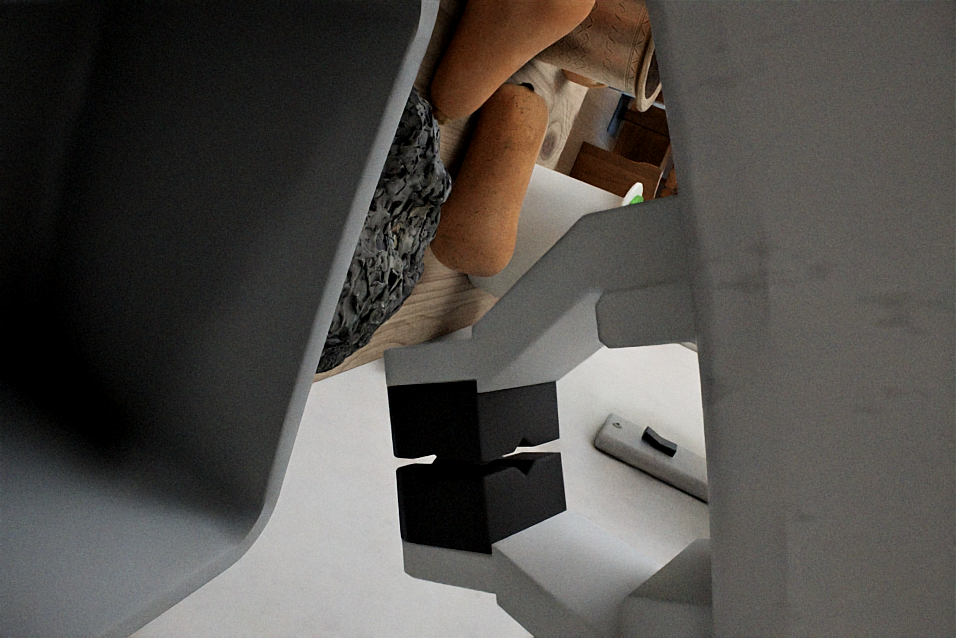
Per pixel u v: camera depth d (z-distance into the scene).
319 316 0.140
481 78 0.328
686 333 0.058
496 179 0.408
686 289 0.058
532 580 0.069
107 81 0.149
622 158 4.543
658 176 4.474
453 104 0.337
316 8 0.128
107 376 0.164
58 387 0.167
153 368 0.158
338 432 0.346
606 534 0.084
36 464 0.138
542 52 0.431
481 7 0.313
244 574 0.216
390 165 0.256
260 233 0.140
